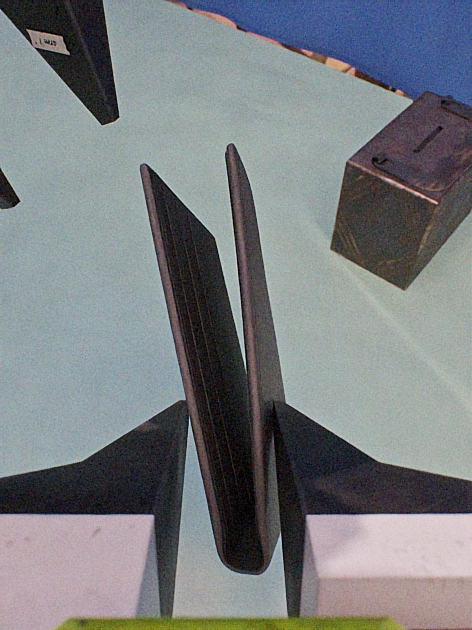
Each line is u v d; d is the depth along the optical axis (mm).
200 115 531
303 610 81
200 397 128
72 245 424
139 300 389
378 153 342
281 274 402
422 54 513
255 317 127
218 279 185
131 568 69
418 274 398
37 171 481
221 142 504
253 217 150
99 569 69
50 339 369
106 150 498
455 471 309
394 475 93
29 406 338
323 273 402
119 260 413
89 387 346
